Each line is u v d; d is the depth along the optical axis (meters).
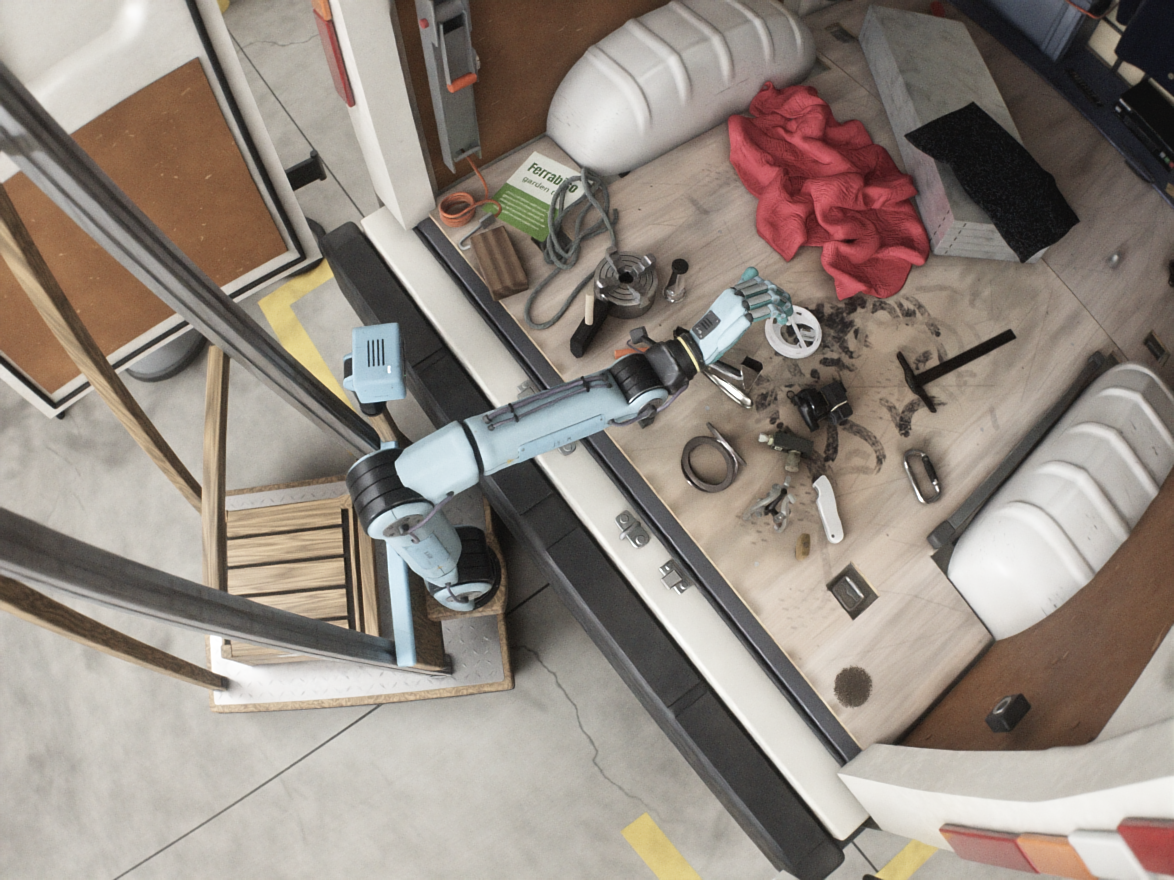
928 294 1.562
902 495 1.393
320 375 2.135
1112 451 1.209
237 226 1.367
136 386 2.111
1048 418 1.433
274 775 1.727
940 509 1.384
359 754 1.762
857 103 1.772
